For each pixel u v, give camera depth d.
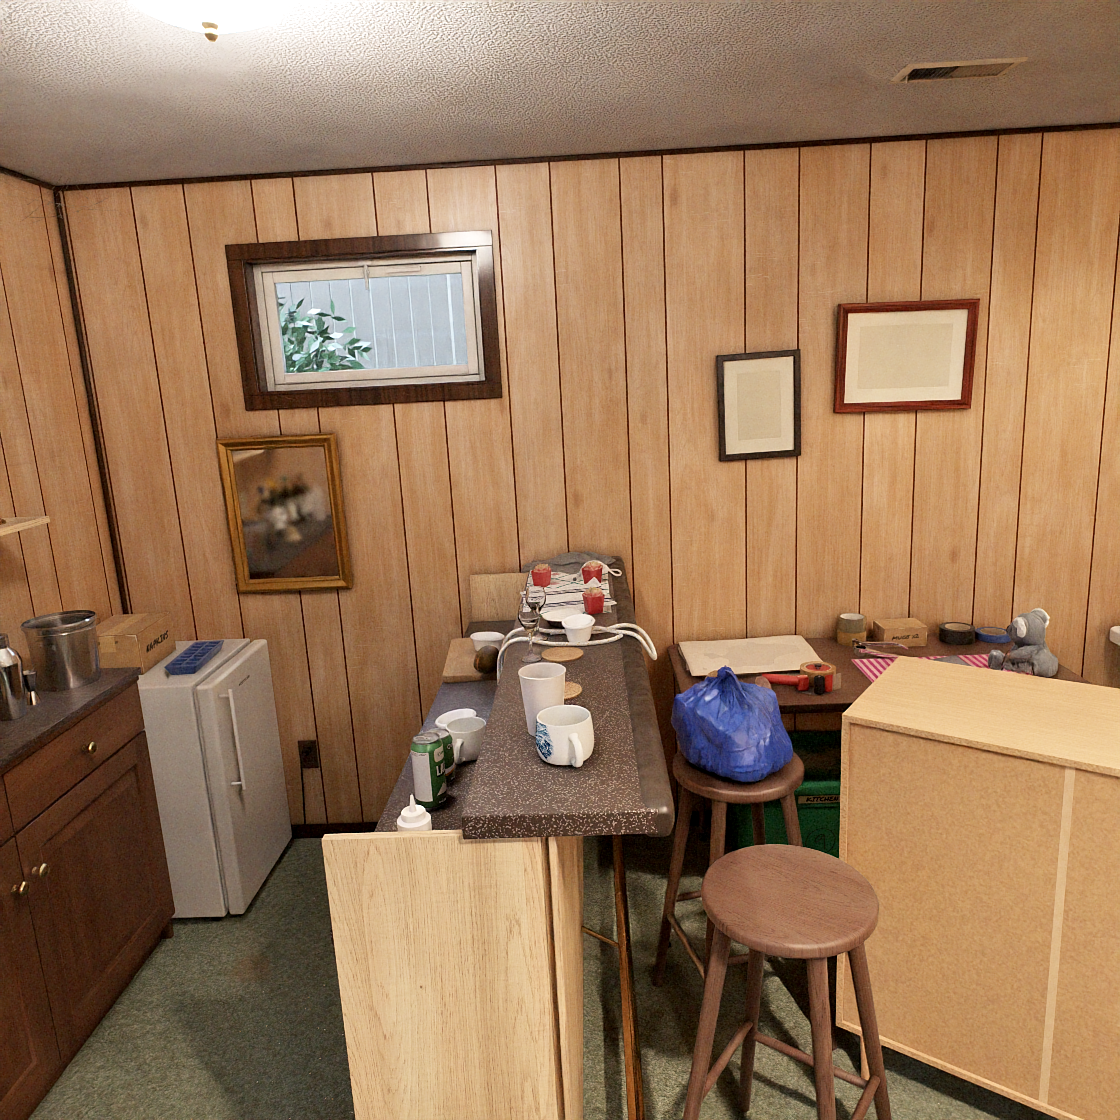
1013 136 2.711
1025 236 2.773
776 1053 2.152
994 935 1.781
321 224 2.817
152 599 3.108
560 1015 1.373
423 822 1.369
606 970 2.482
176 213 2.820
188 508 3.032
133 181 2.793
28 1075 2.009
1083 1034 1.713
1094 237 2.769
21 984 2.000
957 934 1.829
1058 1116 1.766
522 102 2.193
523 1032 1.381
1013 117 2.571
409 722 3.187
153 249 2.846
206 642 2.931
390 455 2.975
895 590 3.035
